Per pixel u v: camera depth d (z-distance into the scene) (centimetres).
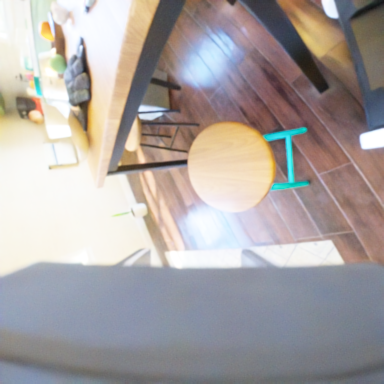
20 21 131.2
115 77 21.0
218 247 124.1
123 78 21.4
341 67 50.4
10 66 164.9
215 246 126.6
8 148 191.2
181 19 98.4
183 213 151.6
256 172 39.2
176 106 123.7
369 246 55.8
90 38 26.0
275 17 22.6
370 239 55.2
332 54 51.1
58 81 51.6
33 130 218.0
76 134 38.1
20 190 180.4
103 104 27.3
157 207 193.5
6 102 201.5
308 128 63.2
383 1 28.2
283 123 70.0
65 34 46.5
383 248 52.6
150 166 66.3
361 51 34.9
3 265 144.6
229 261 117.3
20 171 188.6
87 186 225.9
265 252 91.9
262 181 38.5
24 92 200.9
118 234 219.2
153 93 116.6
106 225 216.2
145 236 236.7
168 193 164.8
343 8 34.4
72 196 209.5
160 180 171.7
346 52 48.1
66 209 198.9
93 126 37.3
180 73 111.7
